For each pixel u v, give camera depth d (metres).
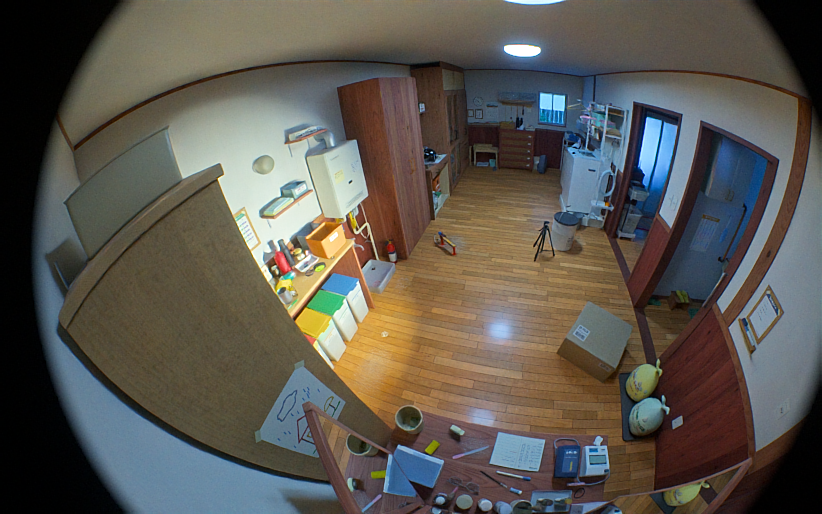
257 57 0.905
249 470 0.255
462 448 0.807
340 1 0.595
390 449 0.816
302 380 0.449
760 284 0.454
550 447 0.746
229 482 0.158
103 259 0.084
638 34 0.678
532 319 2.186
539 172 5.193
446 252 3.128
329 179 1.857
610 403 1.383
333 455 0.252
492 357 1.926
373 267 2.953
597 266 2.645
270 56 0.997
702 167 1.055
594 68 2.441
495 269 2.796
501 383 1.726
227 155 1.114
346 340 2.139
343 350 2.049
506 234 3.341
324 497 0.360
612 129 2.423
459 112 4.277
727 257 1.400
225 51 0.591
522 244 3.129
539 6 0.733
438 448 0.816
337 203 1.996
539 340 1.992
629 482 0.816
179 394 0.174
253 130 1.256
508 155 5.303
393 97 2.109
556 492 0.574
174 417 0.152
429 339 2.133
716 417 0.506
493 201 4.173
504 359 1.896
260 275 0.349
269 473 0.312
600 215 3.161
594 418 1.329
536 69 3.961
